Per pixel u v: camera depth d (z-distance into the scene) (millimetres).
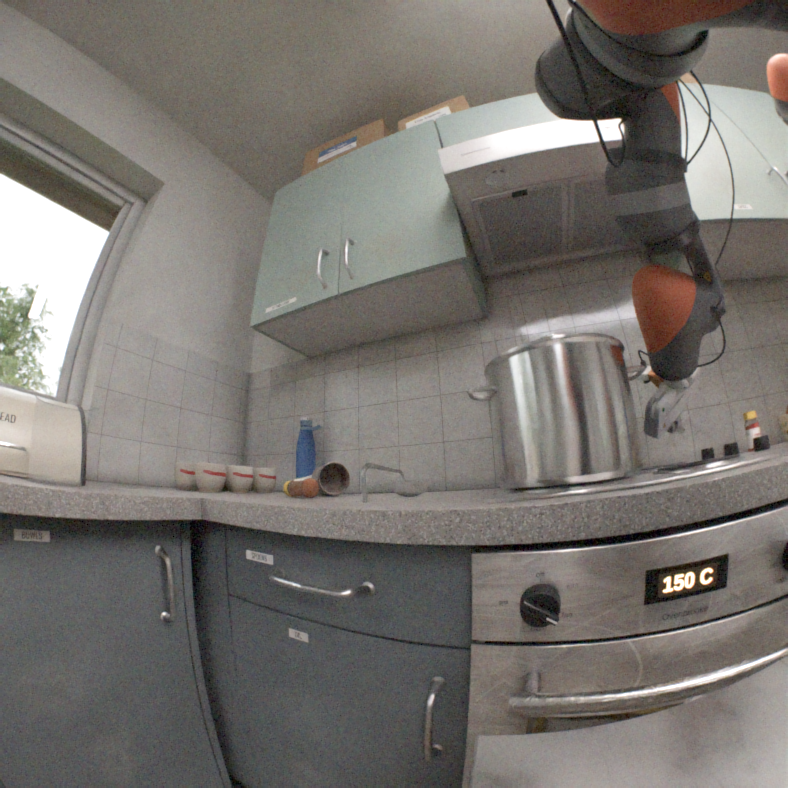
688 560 207
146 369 973
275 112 1109
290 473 1214
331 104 1106
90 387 811
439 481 956
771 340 540
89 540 344
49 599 254
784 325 513
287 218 1093
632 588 228
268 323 1010
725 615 176
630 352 776
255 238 1564
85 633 283
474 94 1044
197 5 504
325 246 948
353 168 1002
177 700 368
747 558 171
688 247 325
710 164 447
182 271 1142
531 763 73
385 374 1123
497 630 276
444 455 968
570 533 273
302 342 1165
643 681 187
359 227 902
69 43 380
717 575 185
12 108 355
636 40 92
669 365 427
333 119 1188
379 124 1073
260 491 971
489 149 598
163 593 434
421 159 867
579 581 255
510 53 811
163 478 979
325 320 1013
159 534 461
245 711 427
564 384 382
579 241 810
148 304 996
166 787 238
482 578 299
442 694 311
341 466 802
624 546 244
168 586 447
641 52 107
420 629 349
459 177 642
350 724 345
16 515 247
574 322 871
